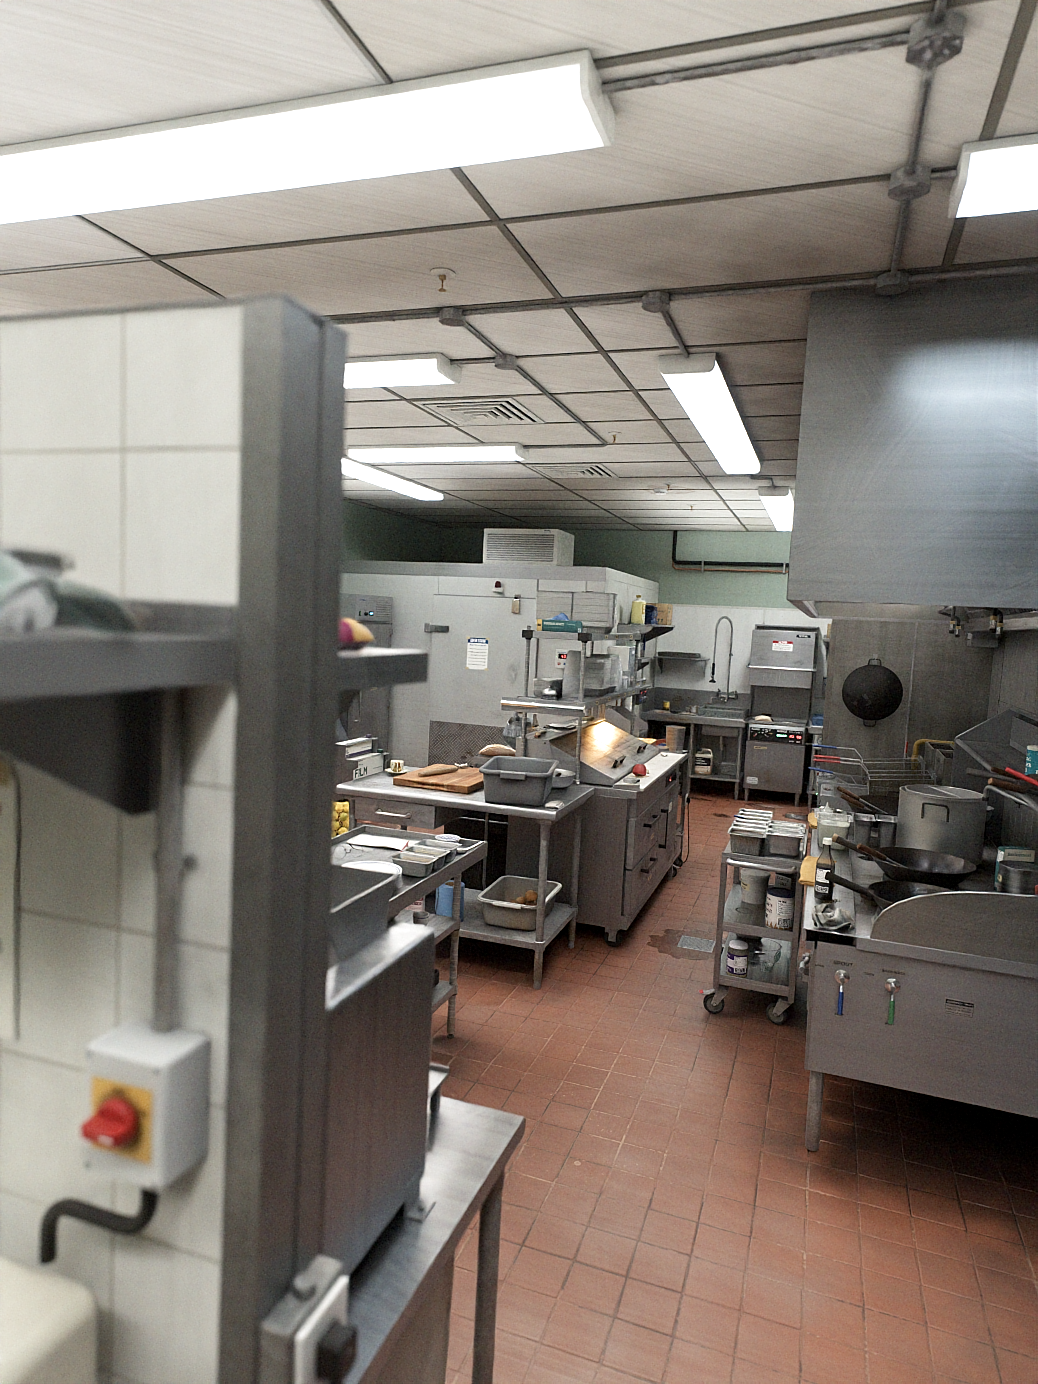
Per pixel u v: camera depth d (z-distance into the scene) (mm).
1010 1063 2901
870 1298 2491
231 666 787
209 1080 836
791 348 3512
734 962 4203
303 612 812
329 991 1160
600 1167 3010
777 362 3701
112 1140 756
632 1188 2909
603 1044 3881
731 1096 3507
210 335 781
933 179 2150
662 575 10374
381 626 8342
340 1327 873
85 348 827
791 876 4560
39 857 889
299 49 1802
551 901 4783
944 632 5962
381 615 8330
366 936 1332
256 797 794
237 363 774
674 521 9393
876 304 2866
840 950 3054
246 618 785
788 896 4119
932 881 3518
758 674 9384
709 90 1868
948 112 1912
